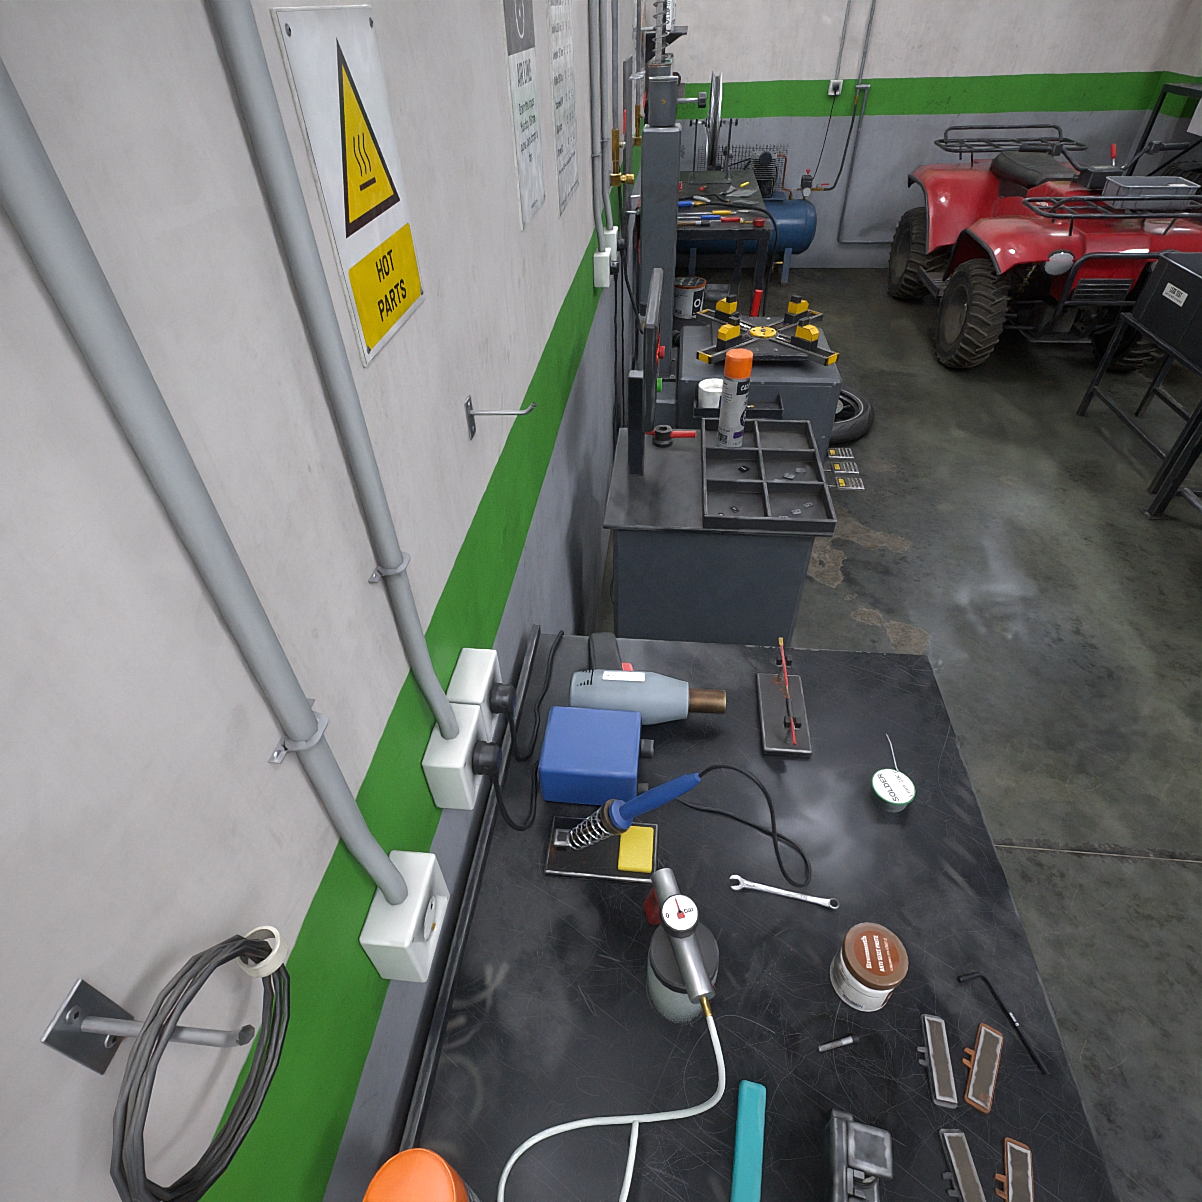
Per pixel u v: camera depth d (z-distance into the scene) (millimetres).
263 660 387
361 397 528
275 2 394
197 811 362
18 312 250
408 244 596
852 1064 697
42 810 270
